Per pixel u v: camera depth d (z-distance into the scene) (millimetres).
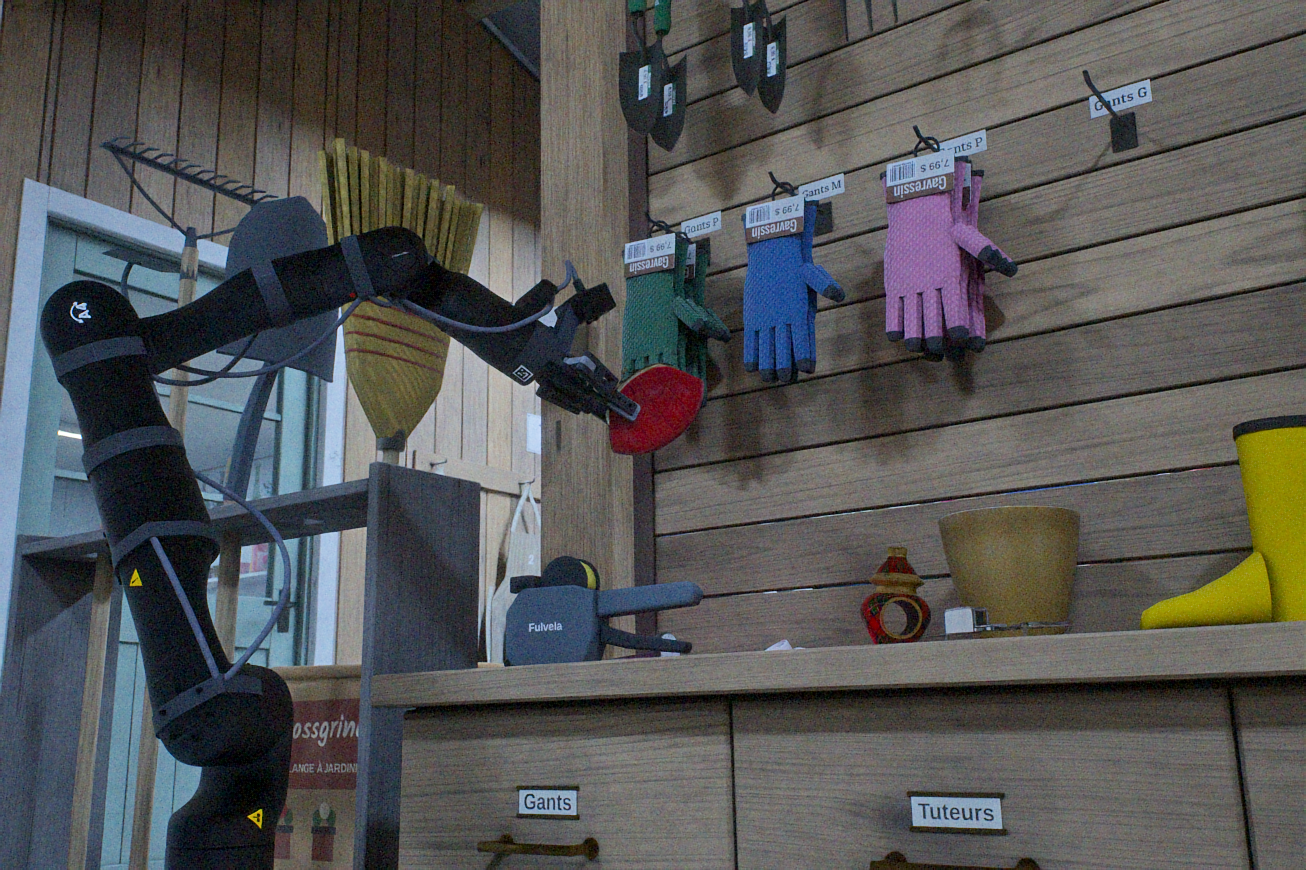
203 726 1089
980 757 1010
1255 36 1425
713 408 1779
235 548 2015
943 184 1479
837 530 1627
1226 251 1402
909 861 1030
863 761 1069
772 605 1665
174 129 3935
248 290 1315
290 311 1331
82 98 3695
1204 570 1357
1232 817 896
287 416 4186
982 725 1014
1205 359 1394
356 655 4196
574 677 1232
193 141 3986
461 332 1400
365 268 1339
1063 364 1488
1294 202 1369
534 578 1448
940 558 1536
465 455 4762
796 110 1785
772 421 1716
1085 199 1509
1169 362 1417
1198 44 1461
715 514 1744
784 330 1579
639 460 1834
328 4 4562
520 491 4957
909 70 1686
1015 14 1607
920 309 1477
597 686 1214
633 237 1918
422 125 4853
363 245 1343
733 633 1693
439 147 4923
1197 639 902
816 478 1659
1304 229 1358
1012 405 1516
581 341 1913
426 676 1353
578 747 1252
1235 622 1152
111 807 3513
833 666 1068
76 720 2252
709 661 1143
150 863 3568
